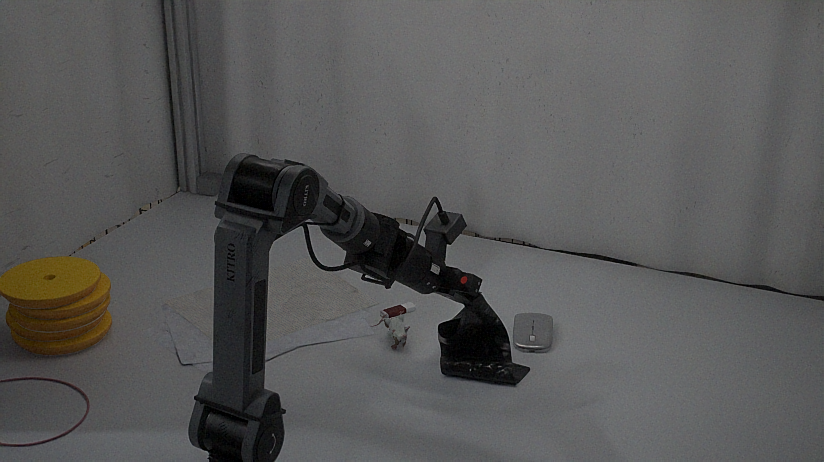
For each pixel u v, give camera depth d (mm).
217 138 2378
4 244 1991
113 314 1923
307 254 2127
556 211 2111
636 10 1928
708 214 2000
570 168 2071
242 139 2349
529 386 1717
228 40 2271
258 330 1326
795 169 1909
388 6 2109
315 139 2287
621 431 1611
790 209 1935
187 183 2397
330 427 1623
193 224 2250
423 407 1667
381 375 1746
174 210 2312
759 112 1892
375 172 2244
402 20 2115
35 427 1626
